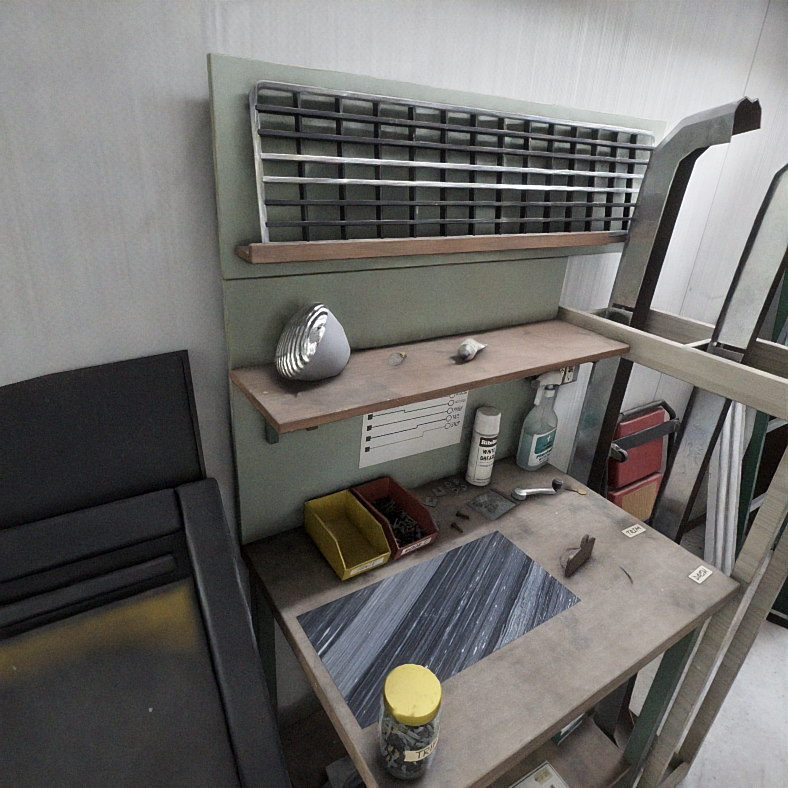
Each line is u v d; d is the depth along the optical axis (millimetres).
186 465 944
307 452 1109
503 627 965
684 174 1264
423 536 1139
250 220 859
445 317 1173
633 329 1236
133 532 834
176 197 840
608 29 1186
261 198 811
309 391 883
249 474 1051
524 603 1020
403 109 929
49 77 702
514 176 1124
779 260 1028
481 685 858
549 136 1096
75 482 859
